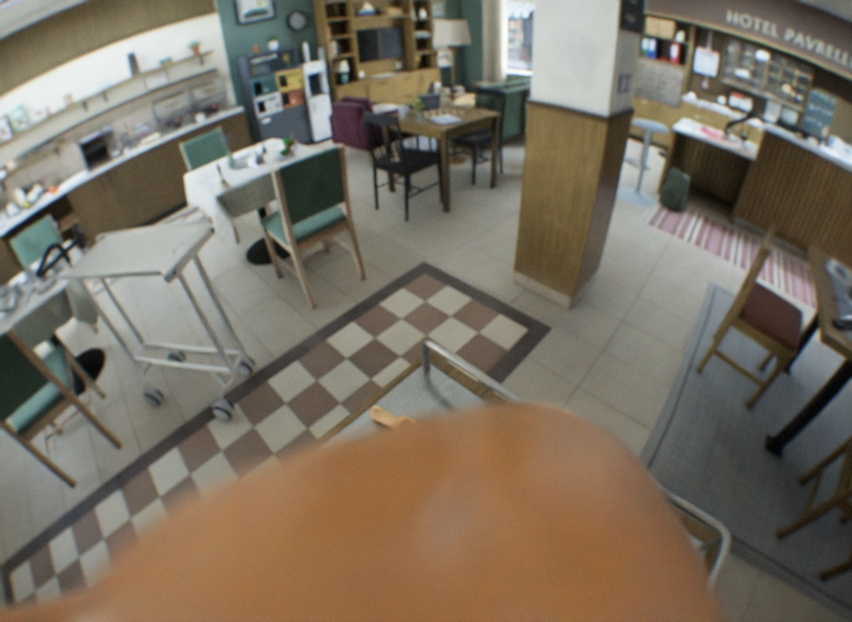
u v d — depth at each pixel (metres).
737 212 2.850
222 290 2.498
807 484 1.109
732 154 2.847
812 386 1.507
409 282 2.427
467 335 2.053
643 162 3.034
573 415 0.092
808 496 1.064
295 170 1.744
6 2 1.035
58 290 1.380
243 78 3.906
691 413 1.545
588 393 1.713
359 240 2.855
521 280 2.298
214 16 3.231
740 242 2.697
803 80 2.665
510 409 0.061
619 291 2.262
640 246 2.653
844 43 1.900
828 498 1.013
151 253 1.188
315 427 1.661
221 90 3.504
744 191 2.692
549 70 1.438
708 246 2.641
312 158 1.779
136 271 1.065
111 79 2.753
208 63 3.535
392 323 2.153
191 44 3.127
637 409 1.613
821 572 0.780
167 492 1.375
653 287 2.278
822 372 1.562
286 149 2.283
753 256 2.530
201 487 1.411
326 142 5.035
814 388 1.494
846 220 1.945
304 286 2.171
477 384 0.593
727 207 3.245
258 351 2.036
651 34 3.686
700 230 2.839
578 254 1.892
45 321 1.358
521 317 2.134
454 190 3.451
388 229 2.957
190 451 1.547
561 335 2.011
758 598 0.832
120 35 2.542
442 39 3.029
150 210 3.400
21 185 2.432
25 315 1.253
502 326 2.089
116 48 2.599
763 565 0.922
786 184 2.320
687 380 1.693
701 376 1.699
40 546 1.020
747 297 1.466
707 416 1.516
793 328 1.265
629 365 1.818
